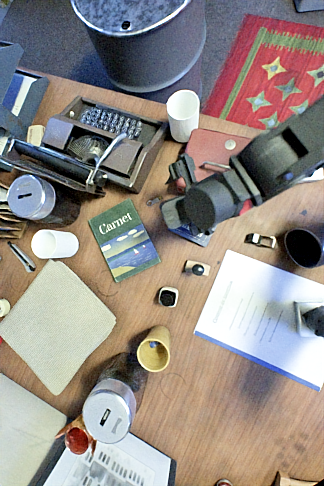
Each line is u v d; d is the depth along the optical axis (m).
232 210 0.267
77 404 0.573
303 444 0.466
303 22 1.223
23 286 0.628
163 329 0.513
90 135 0.574
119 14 0.649
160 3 0.624
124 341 0.559
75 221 0.608
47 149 0.549
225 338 0.508
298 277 0.486
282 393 0.481
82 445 0.442
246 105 1.252
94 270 0.587
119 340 0.561
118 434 0.392
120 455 0.486
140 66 0.734
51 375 0.526
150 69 0.748
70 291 0.531
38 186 0.459
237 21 1.298
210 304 0.520
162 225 0.558
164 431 0.525
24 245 0.636
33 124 0.657
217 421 0.503
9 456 0.451
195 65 0.847
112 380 0.434
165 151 0.569
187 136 0.526
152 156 0.533
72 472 0.431
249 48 1.270
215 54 1.312
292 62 1.218
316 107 0.193
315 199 0.492
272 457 0.476
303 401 0.472
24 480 0.420
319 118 0.194
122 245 0.561
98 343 0.547
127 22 0.638
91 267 0.589
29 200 0.461
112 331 0.566
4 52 0.513
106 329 0.508
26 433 0.509
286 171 0.228
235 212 0.275
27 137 0.659
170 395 0.527
